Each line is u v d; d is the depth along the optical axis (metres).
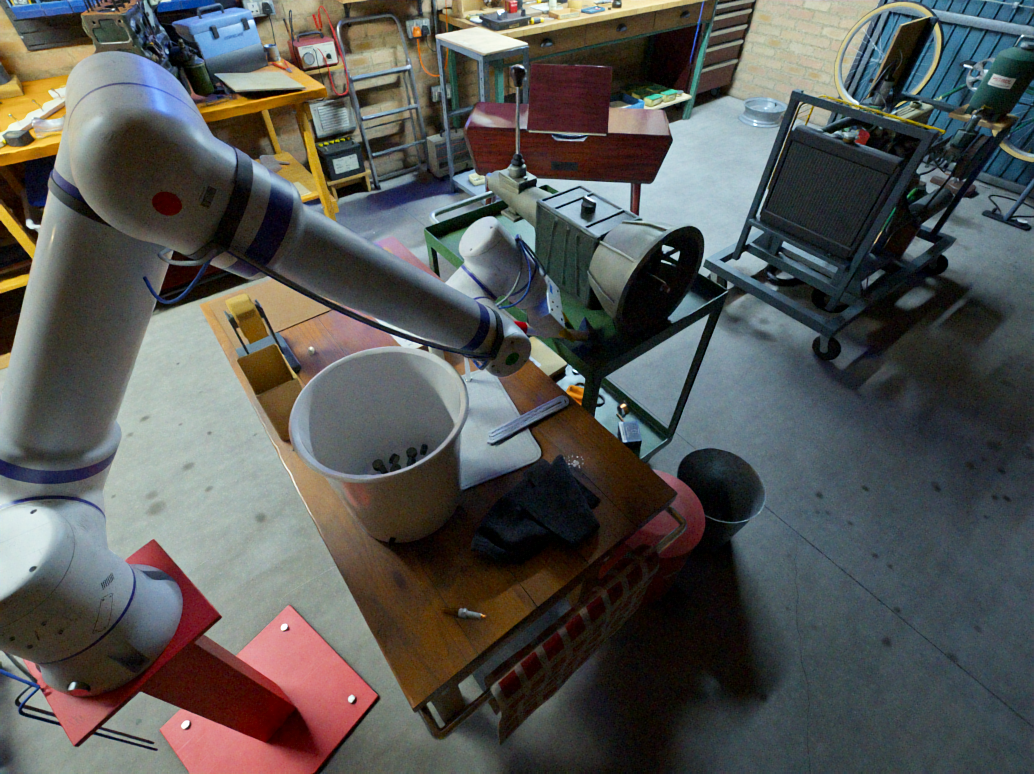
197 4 2.348
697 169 3.714
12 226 1.934
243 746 1.318
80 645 0.713
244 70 2.371
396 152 3.571
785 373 2.284
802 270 2.487
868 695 1.419
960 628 1.543
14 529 0.664
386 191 3.443
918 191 2.552
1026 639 1.523
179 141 0.472
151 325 2.475
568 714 1.382
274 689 1.298
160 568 0.916
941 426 2.081
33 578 0.624
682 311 1.349
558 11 3.151
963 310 2.605
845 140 1.933
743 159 3.839
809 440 2.027
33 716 0.789
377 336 1.304
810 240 2.206
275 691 1.285
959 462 1.960
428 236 1.553
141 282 0.643
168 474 1.895
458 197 3.392
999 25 3.198
